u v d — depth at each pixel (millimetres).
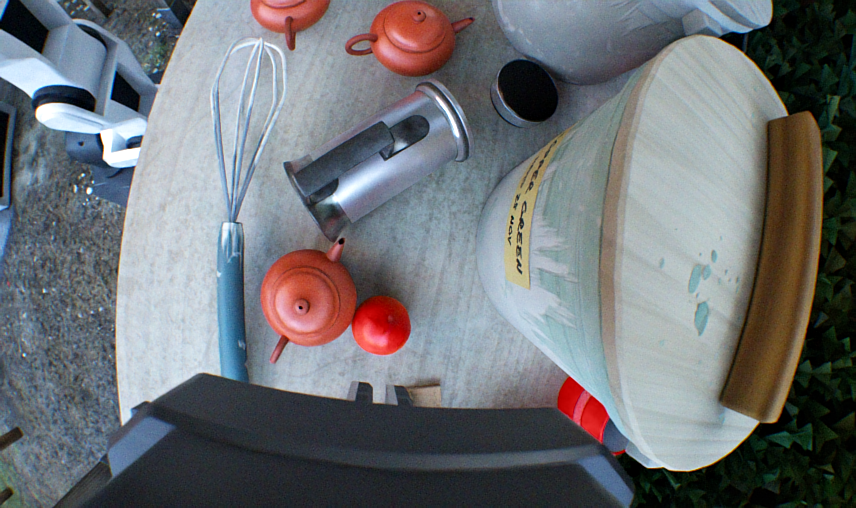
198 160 304
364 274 338
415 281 349
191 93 300
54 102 309
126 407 276
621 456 598
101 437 838
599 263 127
